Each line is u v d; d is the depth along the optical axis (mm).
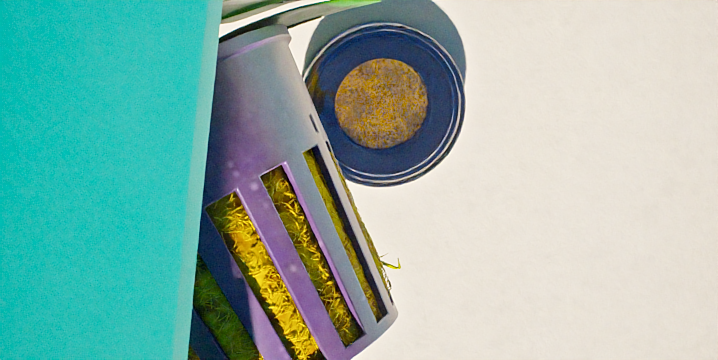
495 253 258
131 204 84
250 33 146
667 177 258
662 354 271
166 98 88
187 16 90
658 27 247
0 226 68
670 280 265
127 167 83
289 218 146
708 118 255
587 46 247
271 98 147
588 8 245
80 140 76
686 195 260
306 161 152
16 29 68
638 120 253
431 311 261
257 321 142
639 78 250
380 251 255
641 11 246
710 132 256
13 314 70
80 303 78
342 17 239
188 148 93
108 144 80
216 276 141
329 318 146
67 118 75
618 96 251
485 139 250
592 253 261
